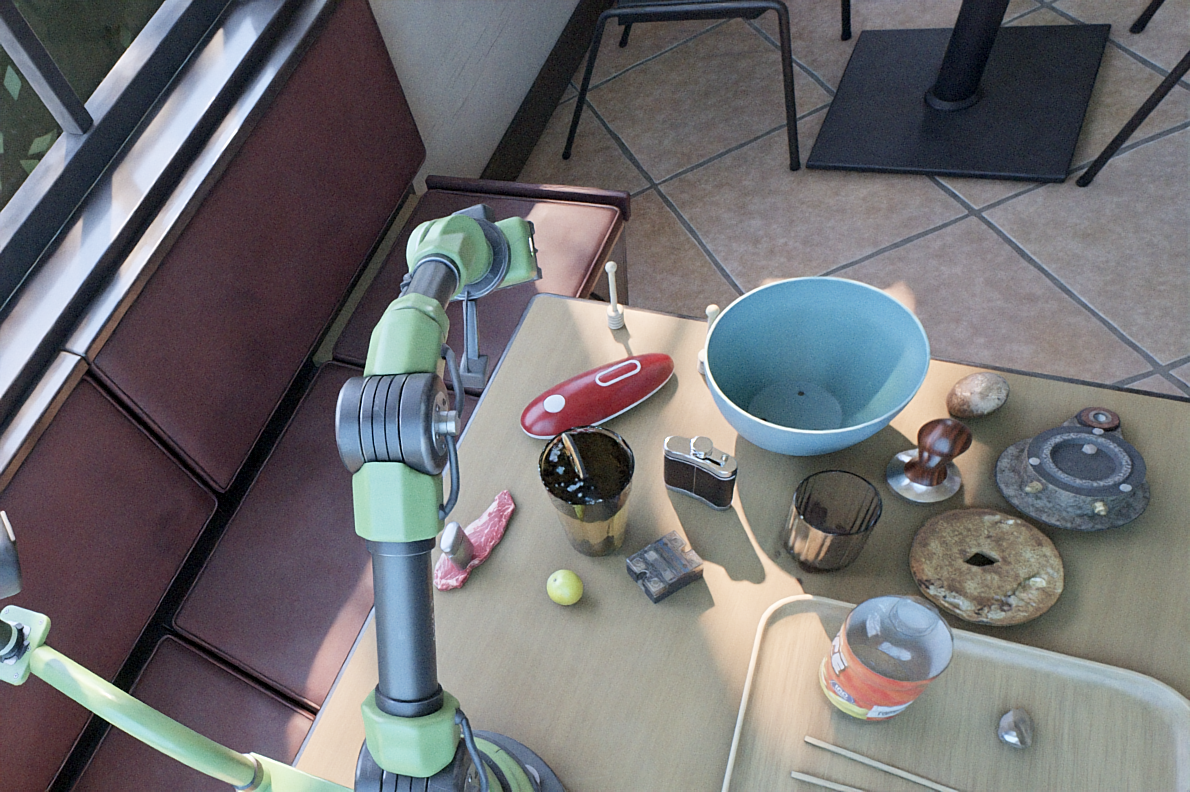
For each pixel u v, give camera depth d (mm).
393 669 513
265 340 1365
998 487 722
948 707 672
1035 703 650
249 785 701
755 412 860
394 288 1555
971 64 1632
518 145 2116
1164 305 1391
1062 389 757
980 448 761
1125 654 646
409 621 505
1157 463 699
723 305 1733
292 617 1292
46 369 1080
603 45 2290
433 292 557
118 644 1268
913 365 736
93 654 1230
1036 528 695
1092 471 676
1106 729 625
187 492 1314
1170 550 666
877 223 1682
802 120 1886
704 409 890
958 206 1628
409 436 470
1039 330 1452
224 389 1316
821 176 1791
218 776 662
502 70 1966
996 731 651
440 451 489
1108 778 611
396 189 1546
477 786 535
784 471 823
